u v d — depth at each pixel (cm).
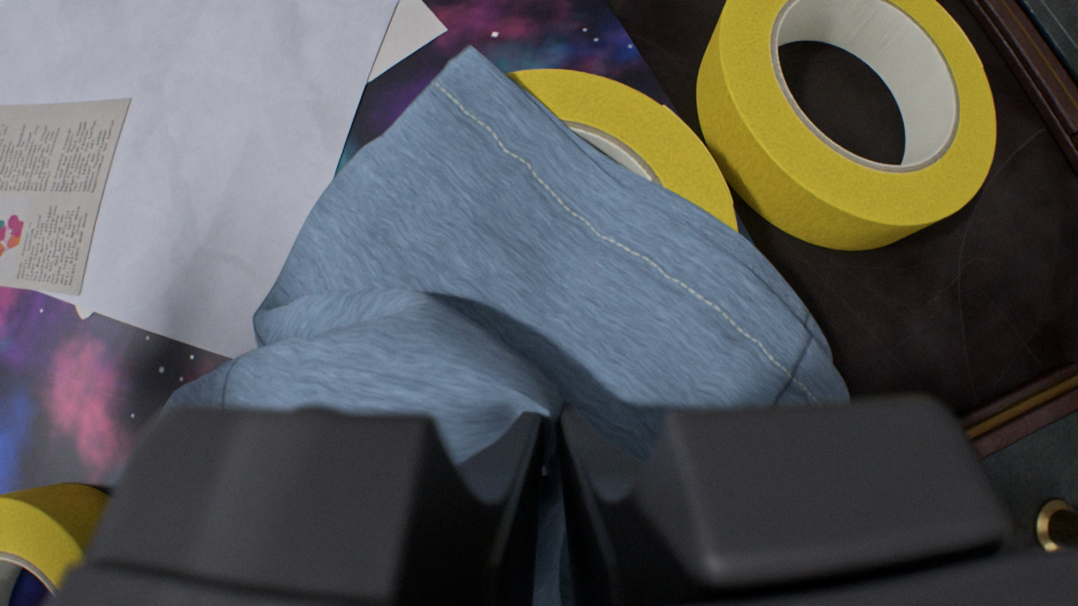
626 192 17.1
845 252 20.9
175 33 23.0
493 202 16.9
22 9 23.9
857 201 17.3
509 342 15.8
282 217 21.2
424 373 12.4
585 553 7.7
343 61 22.3
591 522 6.6
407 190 16.6
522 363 13.4
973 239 21.0
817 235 20.0
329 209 17.1
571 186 17.4
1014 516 17.2
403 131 17.1
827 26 21.4
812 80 22.3
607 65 22.2
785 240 21.1
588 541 7.1
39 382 20.3
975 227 21.1
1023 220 21.1
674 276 16.2
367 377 12.7
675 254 16.3
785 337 16.5
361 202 16.6
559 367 15.4
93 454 19.7
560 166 17.3
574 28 22.5
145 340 20.5
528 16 22.6
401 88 22.2
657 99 21.9
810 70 22.4
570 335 15.8
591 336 15.8
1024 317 20.3
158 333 20.5
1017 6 21.7
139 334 20.6
